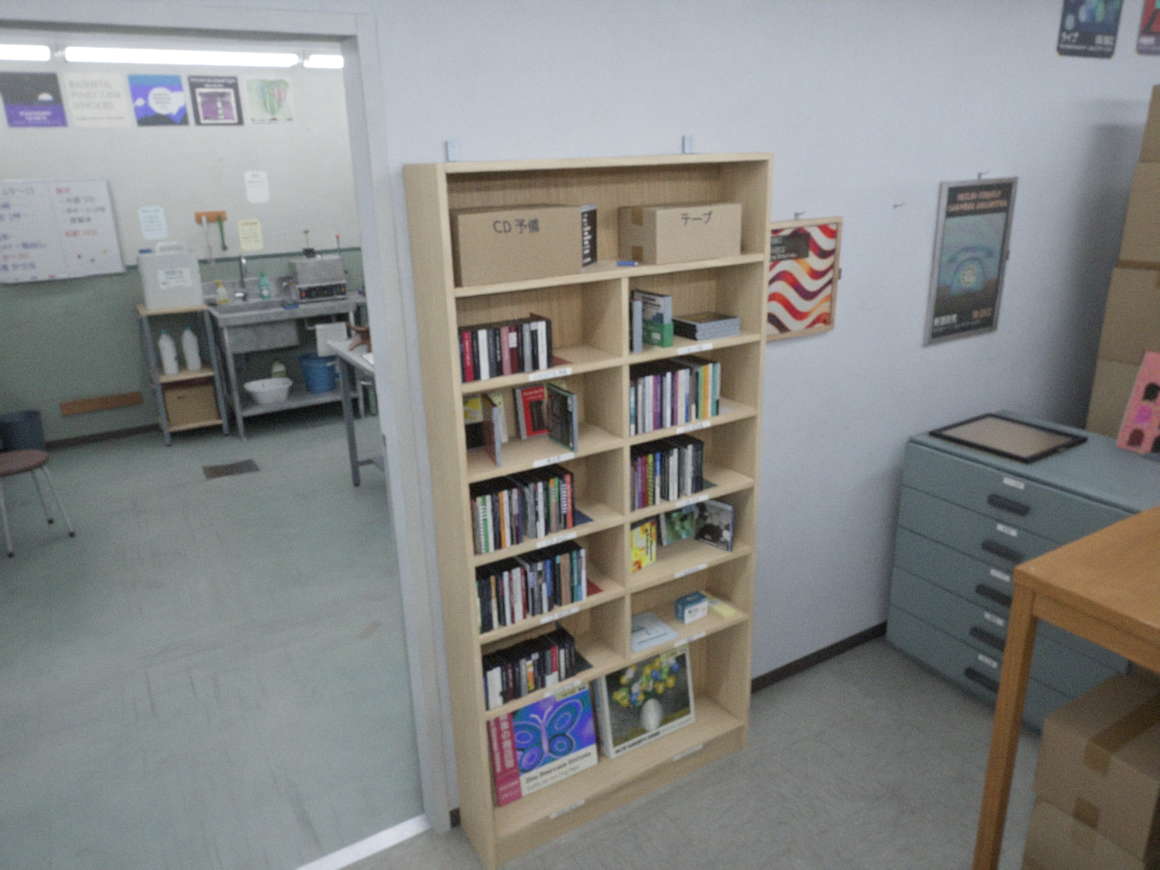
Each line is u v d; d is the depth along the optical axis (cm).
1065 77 294.2
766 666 292.8
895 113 256.0
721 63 218.7
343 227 621.4
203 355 594.2
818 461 279.1
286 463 522.9
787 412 265.4
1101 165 319.2
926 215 275.3
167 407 556.5
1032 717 264.9
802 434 271.6
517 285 182.1
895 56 249.9
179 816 245.0
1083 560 175.4
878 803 242.5
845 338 270.4
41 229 525.7
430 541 210.5
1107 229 332.7
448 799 234.8
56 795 254.6
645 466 216.2
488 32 185.1
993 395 321.7
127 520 446.7
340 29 168.7
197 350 566.0
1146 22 310.1
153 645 331.3
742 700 260.6
